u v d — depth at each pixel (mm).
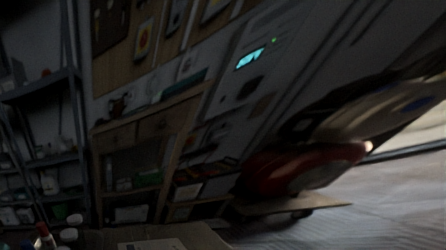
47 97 1422
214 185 1319
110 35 1174
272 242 1198
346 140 1041
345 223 1227
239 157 1492
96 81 1300
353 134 1023
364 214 1257
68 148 1528
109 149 1168
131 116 1030
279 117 1341
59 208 1822
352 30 1148
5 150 1793
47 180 1662
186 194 1390
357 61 1216
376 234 1140
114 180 1722
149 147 1504
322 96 1288
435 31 1207
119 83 1286
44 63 1318
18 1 1214
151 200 1780
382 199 1325
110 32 1168
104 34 1176
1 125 1317
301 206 1240
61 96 1390
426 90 944
